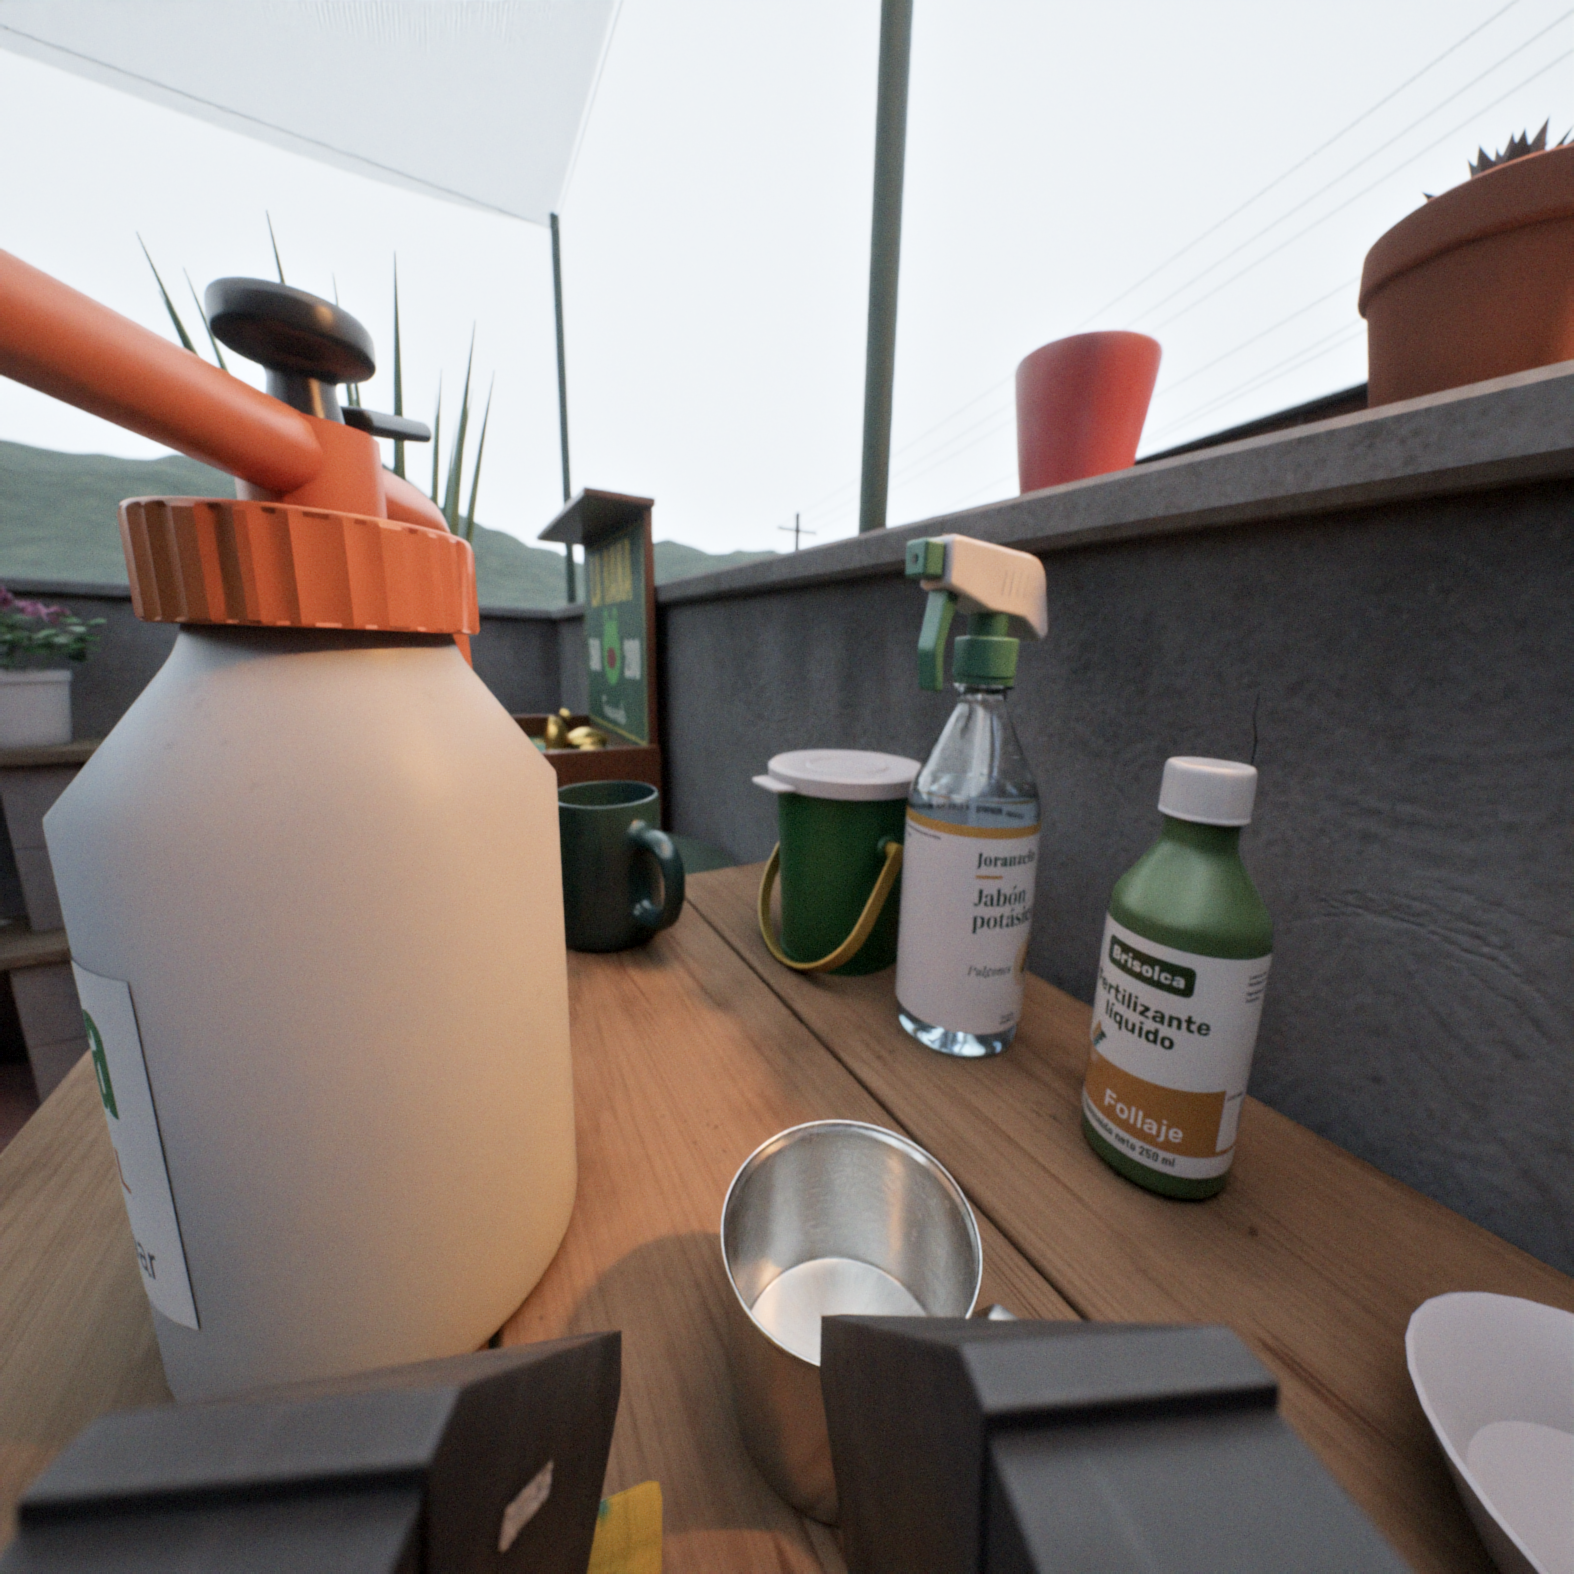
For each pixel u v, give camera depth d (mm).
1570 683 239
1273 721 326
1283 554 316
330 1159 157
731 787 962
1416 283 286
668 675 1185
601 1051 343
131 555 148
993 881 324
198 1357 163
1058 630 433
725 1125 293
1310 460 287
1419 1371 172
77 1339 197
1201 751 358
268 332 157
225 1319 159
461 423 346
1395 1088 294
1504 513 250
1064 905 447
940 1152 281
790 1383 152
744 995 403
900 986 369
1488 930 263
